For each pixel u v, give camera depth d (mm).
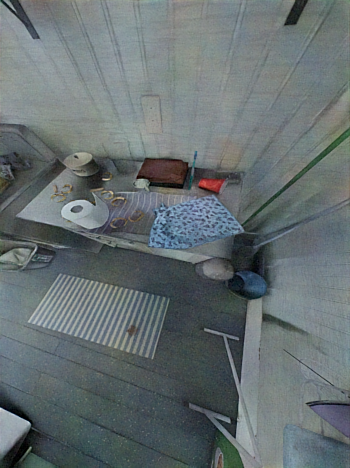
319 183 569
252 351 899
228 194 540
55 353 1026
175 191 563
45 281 1290
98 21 293
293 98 342
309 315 644
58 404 898
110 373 957
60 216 533
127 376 945
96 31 307
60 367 986
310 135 411
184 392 893
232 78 332
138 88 391
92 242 1231
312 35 256
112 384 929
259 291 970
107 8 275
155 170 565
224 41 283
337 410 282
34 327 1115
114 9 274
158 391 902
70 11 288
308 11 235
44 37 333
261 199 752
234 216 489
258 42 275
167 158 616
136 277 1261
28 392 933
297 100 344
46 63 381
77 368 979
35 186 670
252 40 275
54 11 293
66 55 356
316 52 272
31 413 886
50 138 653
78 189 600
